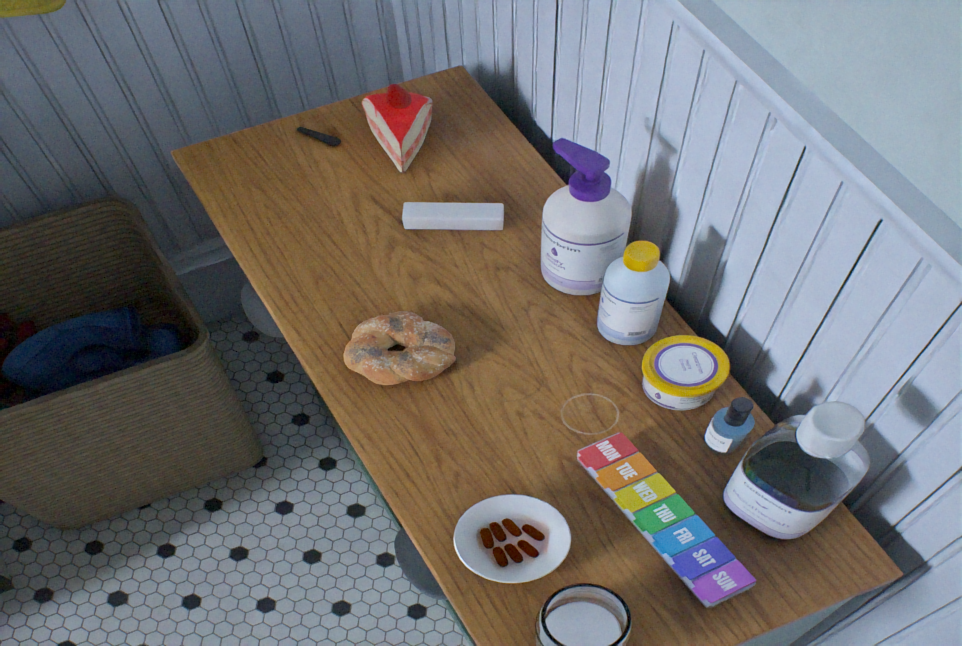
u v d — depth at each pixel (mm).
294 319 1088
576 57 1048
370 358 1031
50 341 1549
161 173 1611
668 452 1001
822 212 804
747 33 780
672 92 914
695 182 962
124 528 1797
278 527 1792
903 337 797
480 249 1129
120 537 1788
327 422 1893
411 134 1152
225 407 1587
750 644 1084
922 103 656
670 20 856
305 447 1868
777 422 1075
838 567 940
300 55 1507
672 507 946
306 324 1084
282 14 1431
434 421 1024
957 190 669
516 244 1131
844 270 819
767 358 1018
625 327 1023
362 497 1817
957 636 970
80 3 1291
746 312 1014
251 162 1199
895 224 705
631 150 1047
